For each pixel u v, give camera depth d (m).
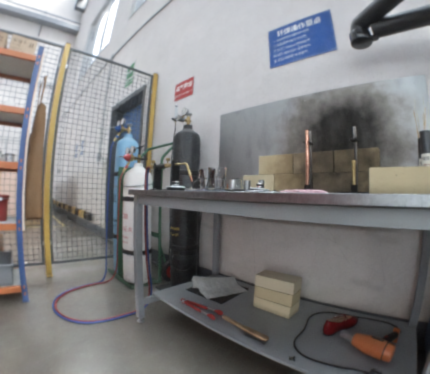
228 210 0.799
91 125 4.409
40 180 1.485
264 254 1.521
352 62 1.135
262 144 1.557
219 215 1.737
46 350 0.808
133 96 3.007
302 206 0.616
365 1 1.035
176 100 2.286
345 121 1.170
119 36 3.810
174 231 1.724
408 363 0.572
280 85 1.478
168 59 2.467
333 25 1.197
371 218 0.486
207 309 1.145
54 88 1.752
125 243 1.806
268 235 1.508
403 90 0.939
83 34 6.835
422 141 0.729
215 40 1.939
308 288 1.286
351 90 1.140
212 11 1.991
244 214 0.751
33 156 1.440
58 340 0.908
